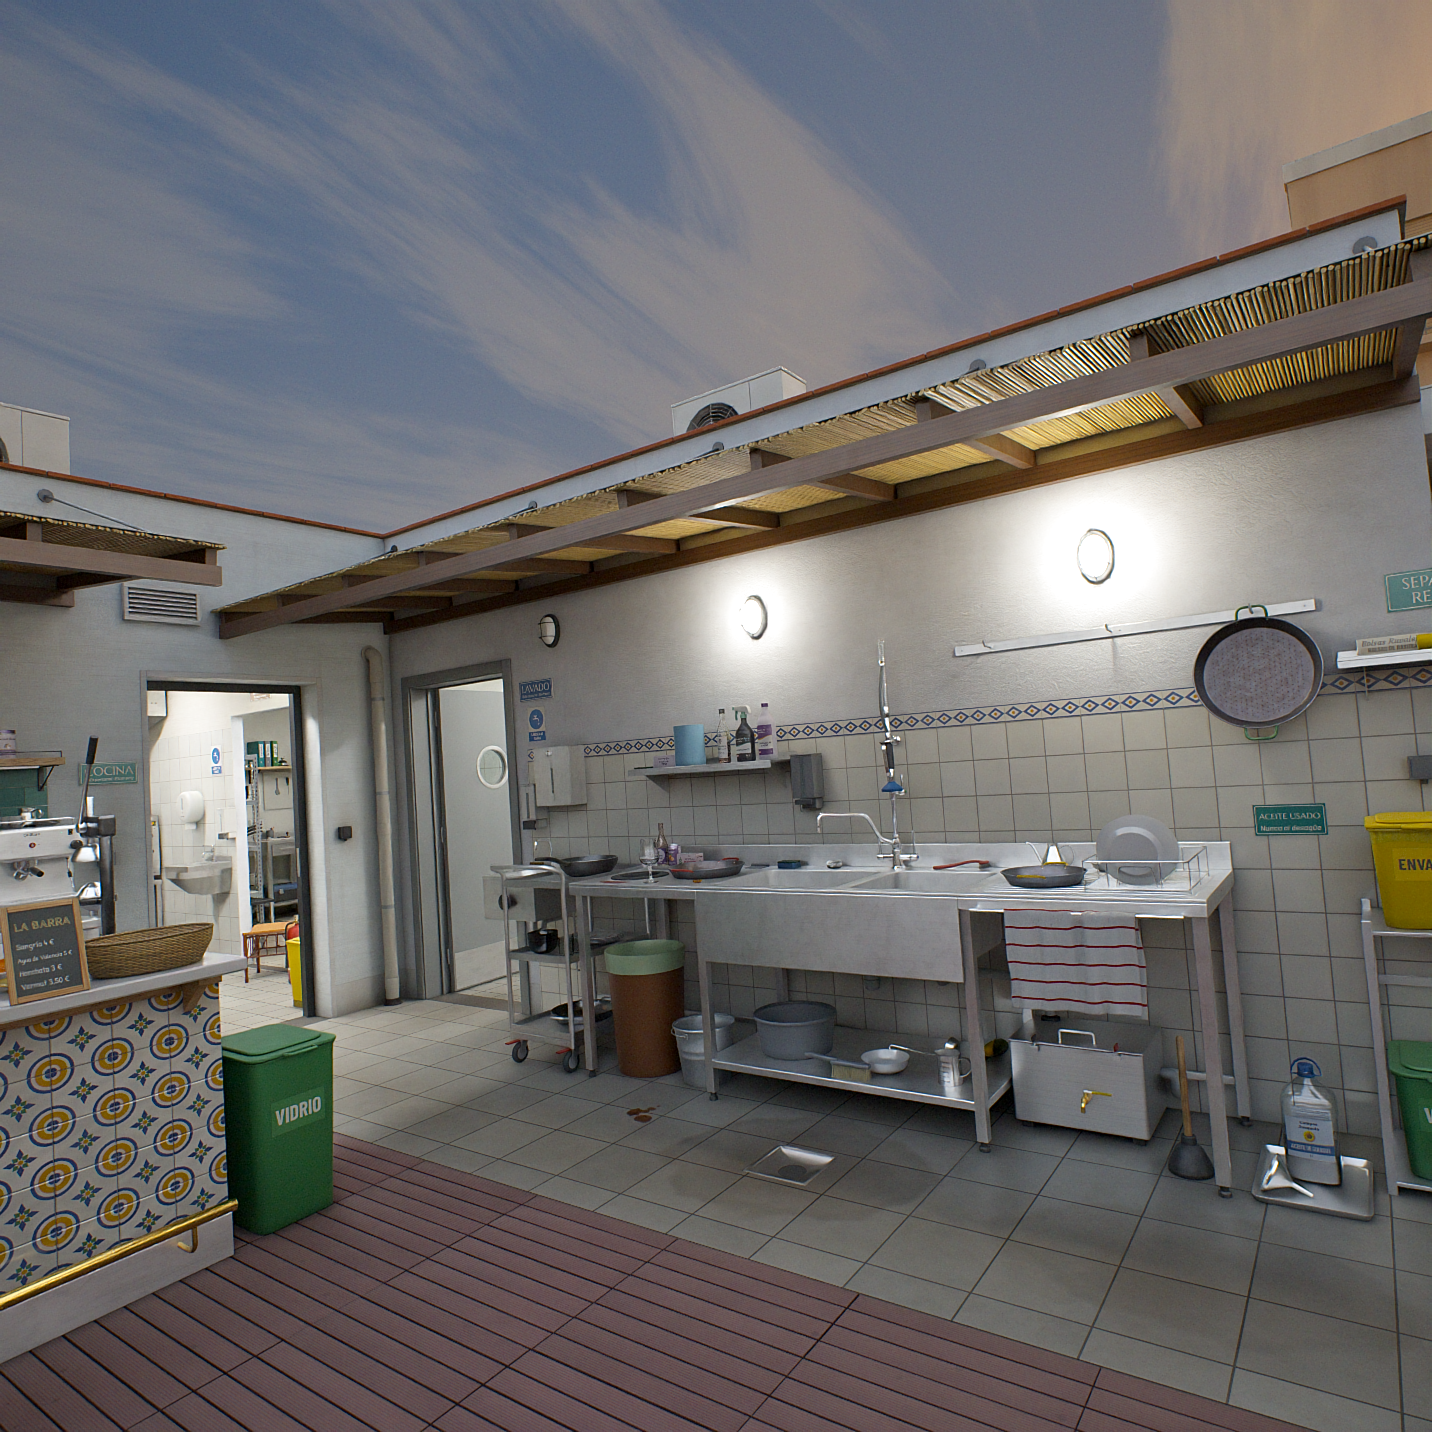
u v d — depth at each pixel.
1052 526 3.708
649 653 4.929
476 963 6.322
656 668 4.901
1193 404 3.166
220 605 5.349
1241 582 3.320
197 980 2.680
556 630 5.295
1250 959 3.292
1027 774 3.756
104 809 4.766
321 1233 2.926
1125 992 2.837
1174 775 3.439
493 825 6.562
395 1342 2.319
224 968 2.740
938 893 3.245
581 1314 2.388
